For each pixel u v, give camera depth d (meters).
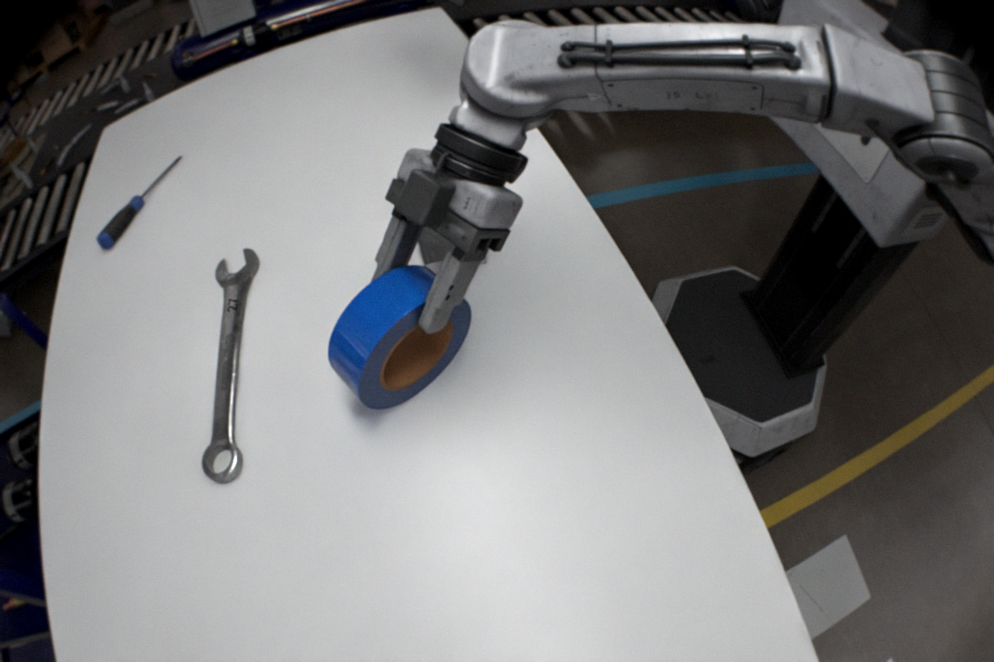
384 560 0.477
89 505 0.487
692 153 1.797
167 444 0.519
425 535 0.487
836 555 1.207
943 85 0.214
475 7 1.836
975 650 1.054
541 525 0.491
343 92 0.772
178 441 0.521
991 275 1.660
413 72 0.791
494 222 0.383
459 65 0.799
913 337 1.490
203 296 0.598
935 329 1.510
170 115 0.791
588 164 1.745
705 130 1.868
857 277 0.820
